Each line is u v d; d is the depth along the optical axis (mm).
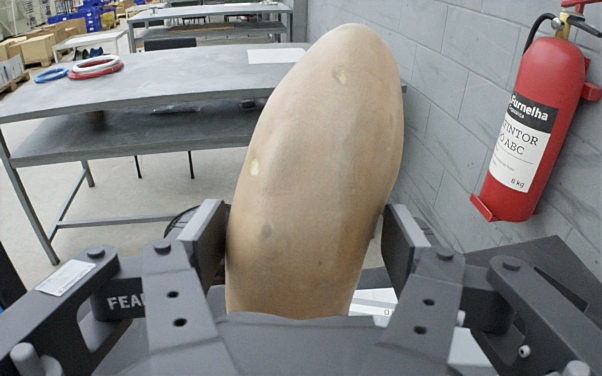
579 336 58
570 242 745
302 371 57
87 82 1401
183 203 2085
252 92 1286
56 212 1966
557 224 789
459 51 1142
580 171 704
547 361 61
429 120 1416
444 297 67
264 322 71
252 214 116
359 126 110
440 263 89
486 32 981
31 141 1367
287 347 62
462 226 1241
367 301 453
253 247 114
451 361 375
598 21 582
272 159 114
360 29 129
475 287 86
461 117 1189
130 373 54
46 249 1544
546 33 745
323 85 114
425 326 59
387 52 130
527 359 68
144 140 1358
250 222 116
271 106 122
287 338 65
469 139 1157
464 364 371
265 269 113
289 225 110
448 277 82
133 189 2191
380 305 447
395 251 117
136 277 89
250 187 119
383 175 118
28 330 58
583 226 703
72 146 1321
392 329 59
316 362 59
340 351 62
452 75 1208
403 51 1563
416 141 1548
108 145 1325
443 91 1283
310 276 112
